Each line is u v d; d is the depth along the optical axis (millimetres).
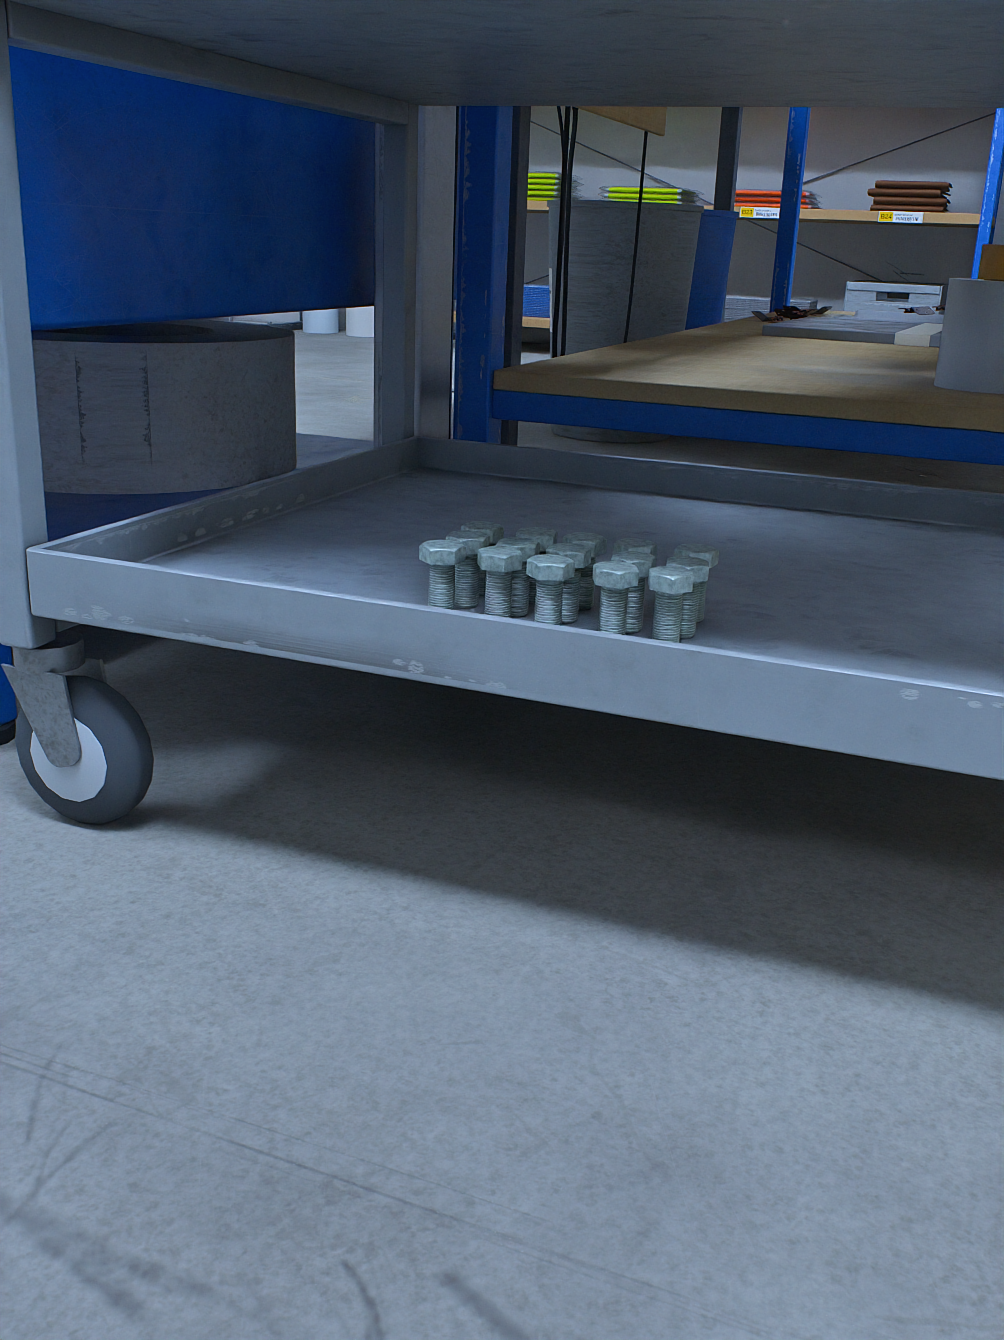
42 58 881
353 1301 471
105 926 715
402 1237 502
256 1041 619
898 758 600
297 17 698
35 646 782
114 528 825
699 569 720
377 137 1266
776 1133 570
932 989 687
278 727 1011
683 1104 587
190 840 819
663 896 773
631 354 1529
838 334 1910
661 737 1022
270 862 795
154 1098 576
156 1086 584
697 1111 582
